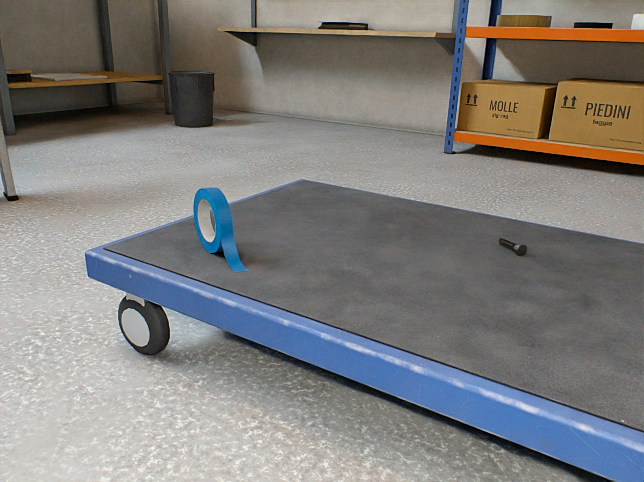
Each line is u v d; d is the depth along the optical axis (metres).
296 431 0.696
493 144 2.306
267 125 3.020
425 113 2.897
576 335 0.606
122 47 3.580
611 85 2.058
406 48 2.855
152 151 2.280
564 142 2.196
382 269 0.763
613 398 0.500
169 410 0.727
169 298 0.724
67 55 3.277
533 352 0.570
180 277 0.725
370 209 1.027
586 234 0.929
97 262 0.791
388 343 0.579
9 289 1.047
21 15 3.009
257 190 1.761
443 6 2.696
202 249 0.813
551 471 0.644
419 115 2.918
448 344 0.580
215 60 3.559
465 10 2.215
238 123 3.056
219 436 0.683
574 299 0.691
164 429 0.692
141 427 0.695
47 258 1.193
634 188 1.934
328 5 3.024
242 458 0.649
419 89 2.878
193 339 0.897
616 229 1.498
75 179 1.822
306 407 0.742
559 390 0.509
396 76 2.927
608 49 2.375
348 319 0.625
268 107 3.435
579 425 0.470
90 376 0.793
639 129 2.048
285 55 3.263
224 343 0.888
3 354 0.840
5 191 1.595
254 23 3.301
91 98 3.469
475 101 2.349
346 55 3.050
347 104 3.131
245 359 0.846
